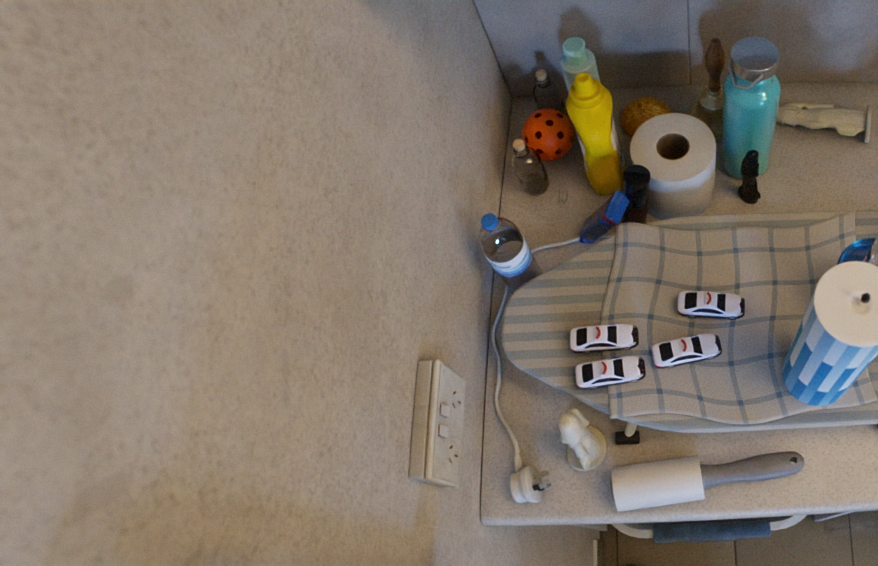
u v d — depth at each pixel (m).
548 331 0.712
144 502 0.261
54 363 0.224
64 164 0.231
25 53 0.220
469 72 0.736
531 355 0.703
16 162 0.215
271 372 0.361
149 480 0.264
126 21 0.259
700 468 0.704
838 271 0.507
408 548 0.535
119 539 0.247
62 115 0.231
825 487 0.732
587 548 1.401
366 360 0.484
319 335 0.417
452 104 0.681
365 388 0.480
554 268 0.738
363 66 0.477
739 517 0.732
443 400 0.584
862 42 0.843
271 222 0.364
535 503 0.729
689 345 0.677
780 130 0.896
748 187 0.820
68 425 0.228
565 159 0.884
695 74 0.901
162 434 0.273
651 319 0.714
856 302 0.500
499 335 0.798
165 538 0.271
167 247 0.280
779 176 0.870
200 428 0.298
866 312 0.496
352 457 0.453
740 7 0.779
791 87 0.923
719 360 0.698
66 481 0.227
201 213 0.303
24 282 0.215
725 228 0.750
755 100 0.707
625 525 1.346
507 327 0.714
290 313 0.383
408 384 0.561
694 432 0.681
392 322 0.533
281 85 0.370
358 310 0.474
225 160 0.321
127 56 0.259
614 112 0.910
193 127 0.296
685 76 0.904
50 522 0.221
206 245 0.307
